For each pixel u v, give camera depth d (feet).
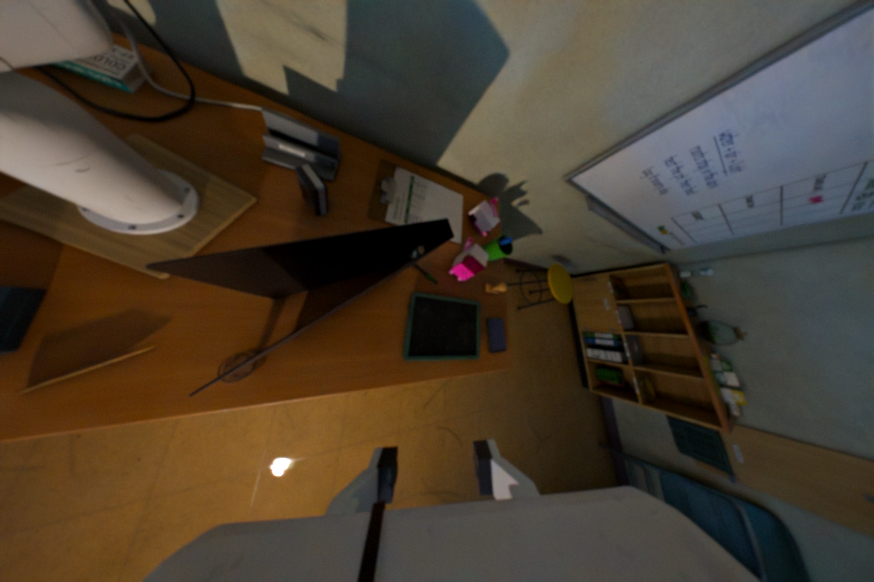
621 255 5.369
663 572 0.187
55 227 0.868
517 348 5.513
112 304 0.922
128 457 2.069
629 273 6.220
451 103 1.696
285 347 1.211
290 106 1.749
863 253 3.780
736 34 1.226
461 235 2.244
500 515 0.240
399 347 1.567
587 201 2.783
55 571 1.719
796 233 3.779
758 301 4.676
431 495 3.456
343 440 3.044
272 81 1.559
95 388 0.841
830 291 3.987
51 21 0.472
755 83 1.437
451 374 1.734
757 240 4.150
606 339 6.250
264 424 2.658
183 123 1.241
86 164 0.681
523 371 5.393
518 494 0.287
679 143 1.948
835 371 3.814
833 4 1.087
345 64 1.444
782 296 4.427
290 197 1.451
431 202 2.145
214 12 1.193
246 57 1.410
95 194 0.764
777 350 4.366
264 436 2.628
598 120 1.800
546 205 3.163
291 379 1.185
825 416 3.819
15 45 0.457
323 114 1.815
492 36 1.280
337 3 1.154
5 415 0.725
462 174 2.538
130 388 0.888
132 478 2.048
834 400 3.775
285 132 1.417
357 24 1.240
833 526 3.583
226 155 1.315
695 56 1.339
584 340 6.779
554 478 4.946
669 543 0.207
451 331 1.802
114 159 0.743
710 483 4.789
